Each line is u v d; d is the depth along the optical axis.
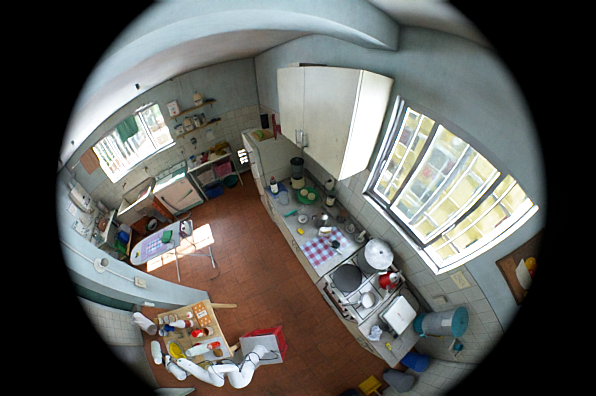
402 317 0.666
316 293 1.637
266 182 1.672
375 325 0.733
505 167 0.191
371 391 0.533
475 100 0.205
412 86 0.427
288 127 1.123
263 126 1.569
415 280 0.830
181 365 0.249
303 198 1.576
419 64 0.327
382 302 0.865
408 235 0.858
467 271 0.409
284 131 1.225
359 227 1.297
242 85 1.927
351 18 0.214
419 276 0.786
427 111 0.460
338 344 1.147
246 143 1.484
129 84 0.384
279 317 1.413
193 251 1.929
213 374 0.276
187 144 2.059
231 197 2.735
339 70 0.458
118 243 1.358
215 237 2.140
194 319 0.783
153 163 1.787
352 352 1.046
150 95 1.073
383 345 0.603
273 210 1.893
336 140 0.712
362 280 1.019
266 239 2.166
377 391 0.491
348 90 0.486
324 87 0.586
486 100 0.159
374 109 0.574
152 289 0.648
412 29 0.222
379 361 0.880
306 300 1.575
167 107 1.408
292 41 0.856
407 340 0.579
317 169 1.595
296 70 0.676
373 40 0.317
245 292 1.608
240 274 1.775
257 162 1.412
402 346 0.554
